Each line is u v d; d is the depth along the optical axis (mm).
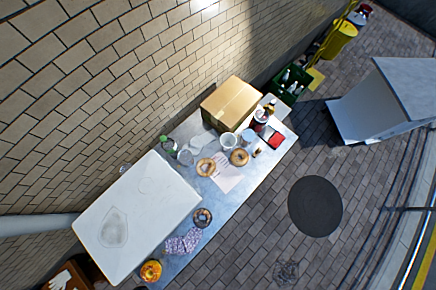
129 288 1236
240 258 1349
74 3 257
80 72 366
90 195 758
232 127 785
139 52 458
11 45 224
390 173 1626
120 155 742
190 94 841
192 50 621
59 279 872
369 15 2577
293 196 1530
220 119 784
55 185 534
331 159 1661
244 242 1392
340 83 2011
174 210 601
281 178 1584
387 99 1196
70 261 933
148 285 666
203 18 539
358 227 1439
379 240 1395
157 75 581
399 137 1783
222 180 829
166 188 626
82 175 623
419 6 2538
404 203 1516
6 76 245
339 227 1440
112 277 516
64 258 945
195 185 819
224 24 640
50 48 278
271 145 882
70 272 903
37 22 233
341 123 1621
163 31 466
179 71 654
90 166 628
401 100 952
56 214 581
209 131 914
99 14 307
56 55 297
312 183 1574
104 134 577
